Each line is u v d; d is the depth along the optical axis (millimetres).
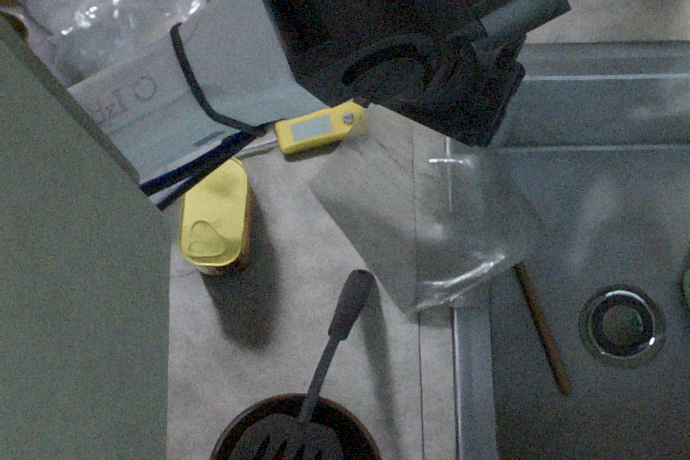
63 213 262
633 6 966
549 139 1119
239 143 503
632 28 961
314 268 910
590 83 961
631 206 1127
